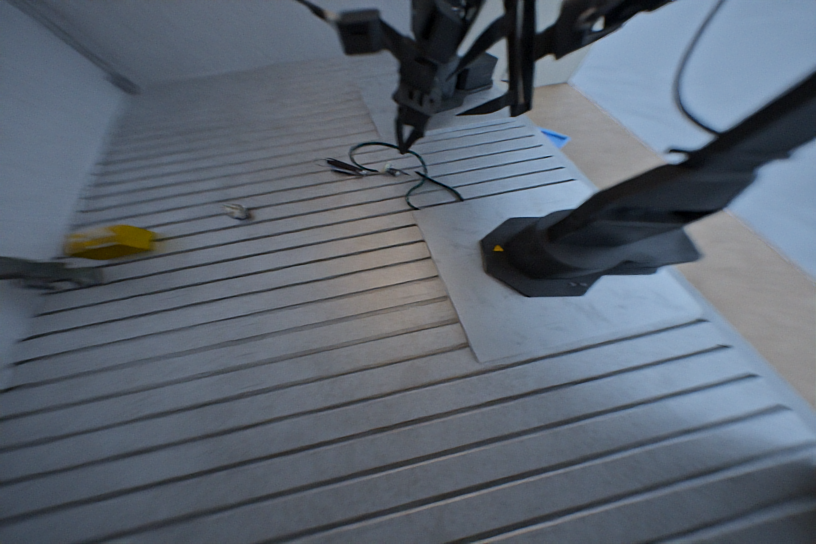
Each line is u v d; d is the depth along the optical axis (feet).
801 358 3.132
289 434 0.771
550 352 0.858
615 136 5.309
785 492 0.666
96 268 1.124
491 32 0.708
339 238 1.137
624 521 0.651
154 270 1.078
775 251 3.862
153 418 0.809
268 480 0.719
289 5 1.615
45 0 1.377
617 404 0.777
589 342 0.869
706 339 0.859
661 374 0.813
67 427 0.803
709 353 0.841
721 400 0.772
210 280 1.048
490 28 0.700
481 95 1.561
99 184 1.360
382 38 0.626
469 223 1.084
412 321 0.928
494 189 1.232
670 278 0.927
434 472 0.714
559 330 0.851
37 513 0.721
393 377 0.838
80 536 0.676
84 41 1.560
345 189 1.270
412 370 0.846
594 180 4.721
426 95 0.777
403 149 1.071
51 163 1.238
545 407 0.780
